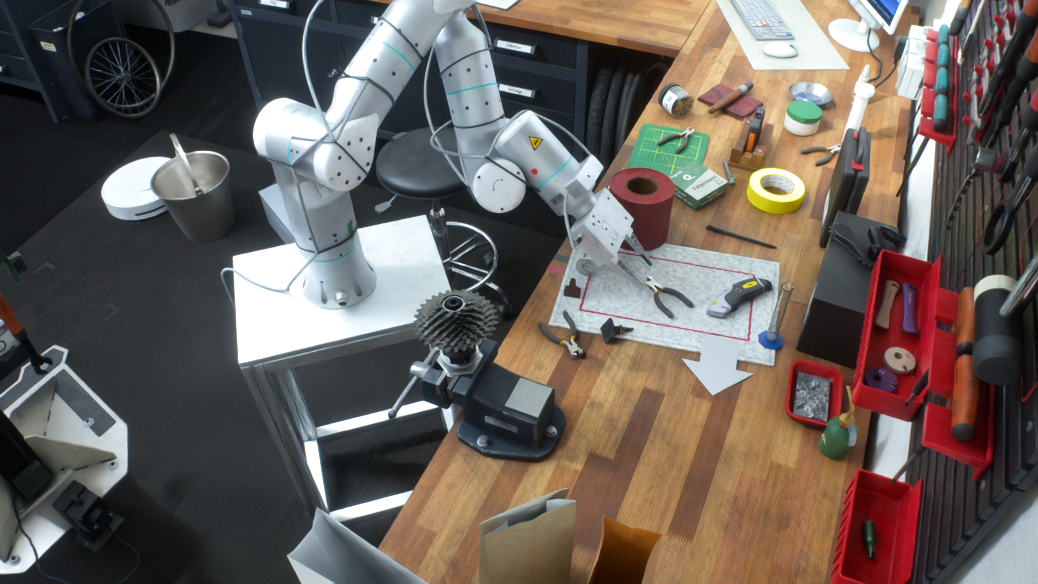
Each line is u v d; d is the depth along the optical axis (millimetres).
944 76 1335
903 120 2027
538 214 3050
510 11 2483
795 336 1484
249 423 2348
